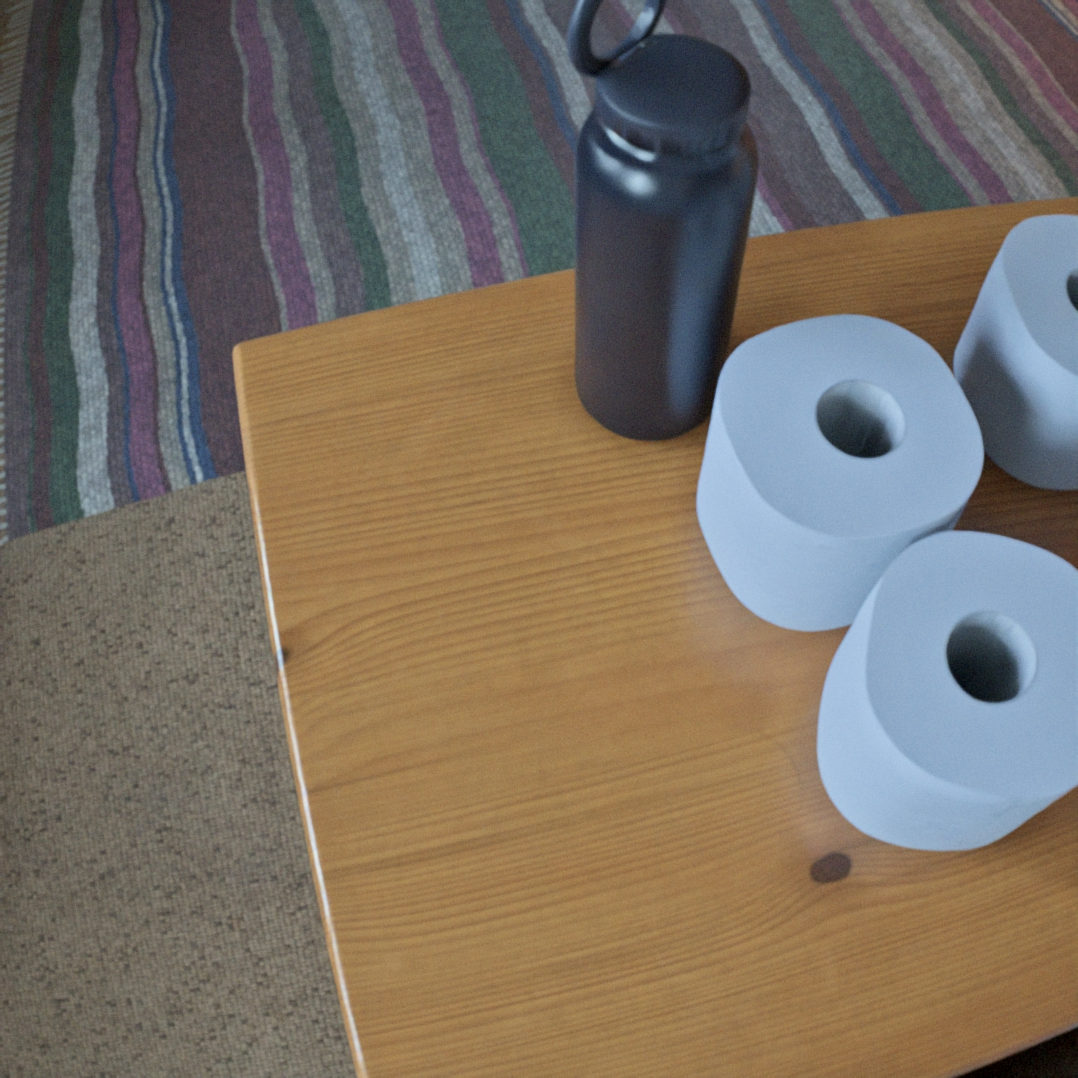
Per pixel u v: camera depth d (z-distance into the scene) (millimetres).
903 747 437
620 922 505
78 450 1178
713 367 563
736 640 559
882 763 449
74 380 1218
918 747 437
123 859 1001
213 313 1247
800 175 1312
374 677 556
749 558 530
